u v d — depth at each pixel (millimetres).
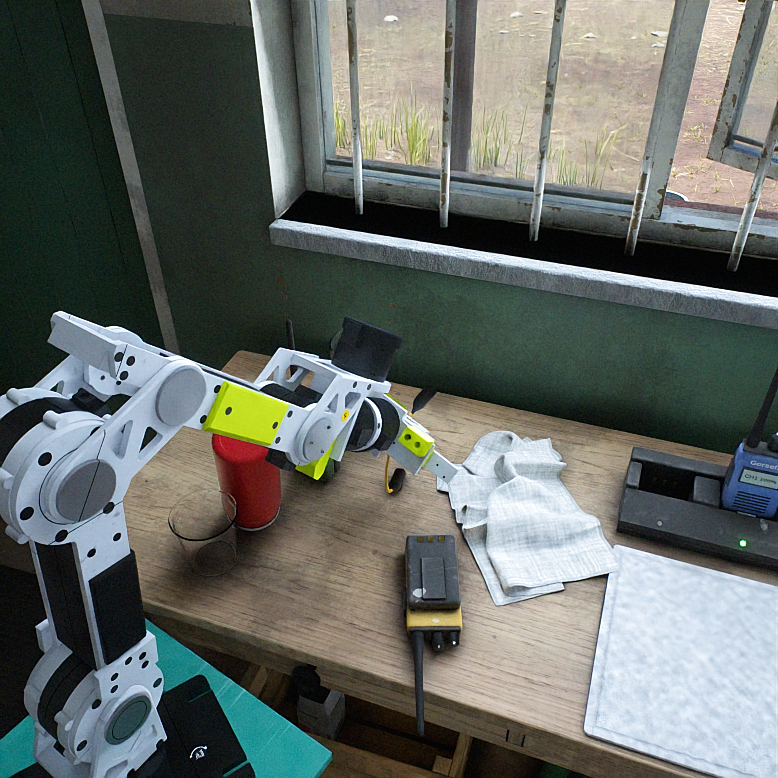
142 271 1493
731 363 987
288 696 1367
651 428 1089
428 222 1080
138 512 947
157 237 1190
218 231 1142
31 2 1226
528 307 1039
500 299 1047
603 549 890
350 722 1329
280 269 1145
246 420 589
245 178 1070
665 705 742
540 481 965
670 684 759
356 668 780
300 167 1135
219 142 1050
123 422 483
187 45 981
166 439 521
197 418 549
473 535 904
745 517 879
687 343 991
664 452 1025
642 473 949
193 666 797
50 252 1549
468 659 786
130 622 564
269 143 1033
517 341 1078
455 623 795
